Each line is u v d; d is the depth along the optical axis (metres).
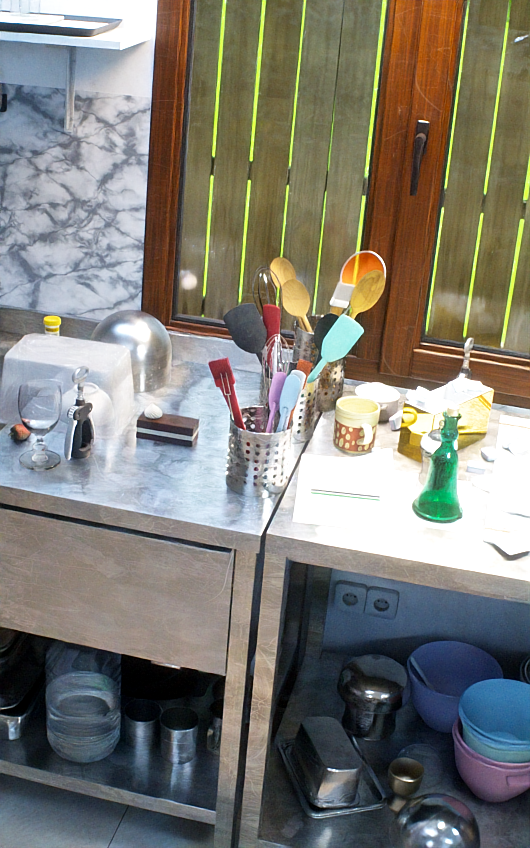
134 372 2.691
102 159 2.775
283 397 2.261
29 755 2.615
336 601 3.078
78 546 2.317
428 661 2.974
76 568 2.339
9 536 2.346
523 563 2.177
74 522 2.275
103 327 2.709
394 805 2.623
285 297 2.623
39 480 2.313
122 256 2.860
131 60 2.669
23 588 2.388
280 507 2.296
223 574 2.267
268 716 2.371
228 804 2.490
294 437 2.537
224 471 2.409
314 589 3.044
